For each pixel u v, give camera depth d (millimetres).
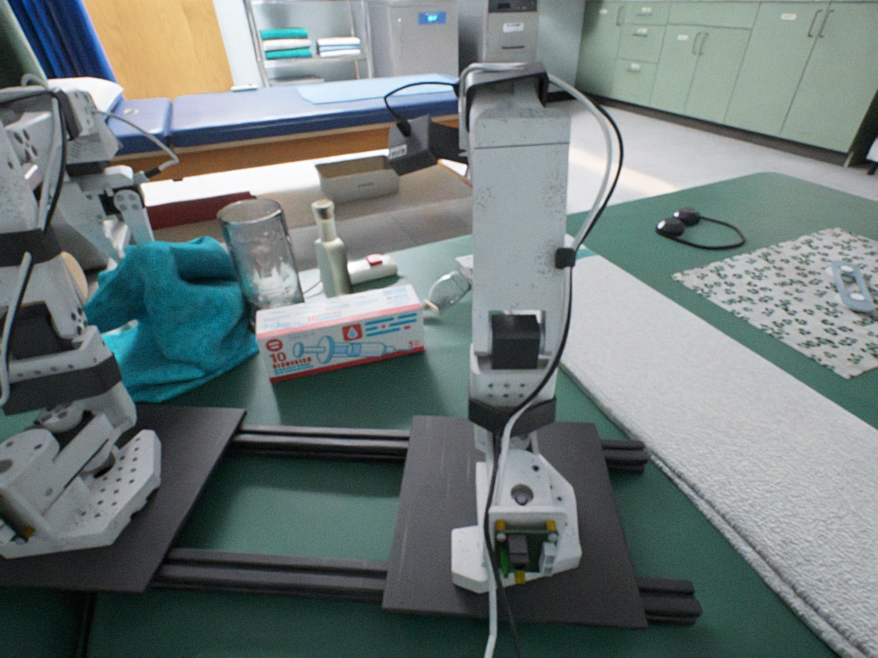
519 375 286
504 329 278
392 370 501
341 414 450
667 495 370
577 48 4587
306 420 444
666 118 3973
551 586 289
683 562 326
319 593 306
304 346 474
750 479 370
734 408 433
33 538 307
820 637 287
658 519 353
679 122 3869
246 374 499
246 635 294
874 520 340
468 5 3641
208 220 1917
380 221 2372
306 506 369
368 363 512
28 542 305
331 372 500
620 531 318
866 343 519
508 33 3602
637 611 277
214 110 1686
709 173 2864
